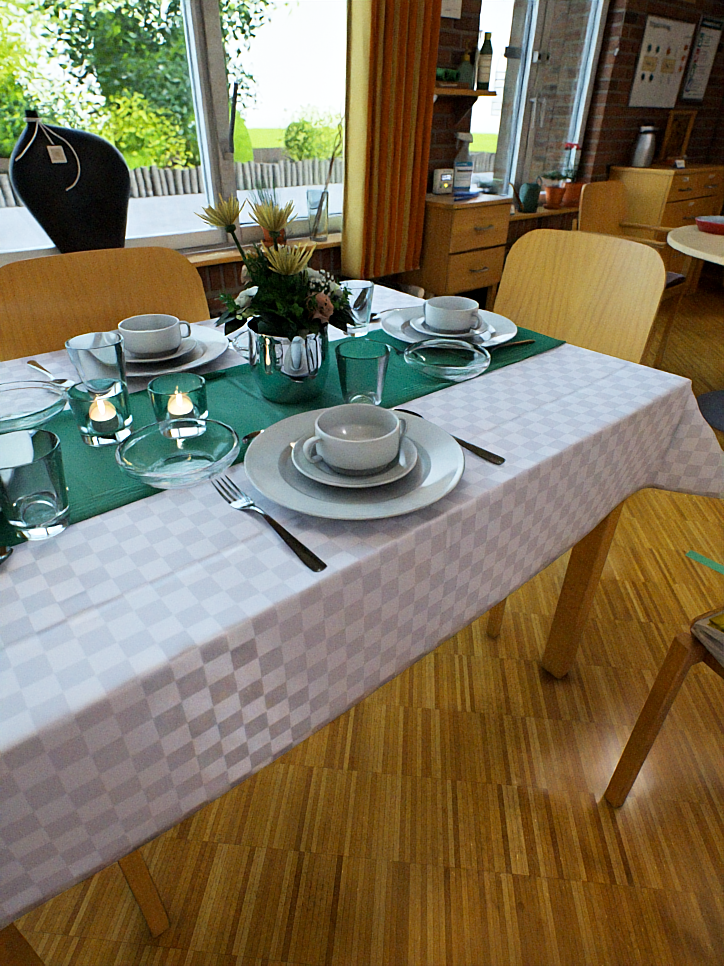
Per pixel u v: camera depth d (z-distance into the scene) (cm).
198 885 98.3
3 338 108.0
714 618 82.7
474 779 114.5
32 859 46.2
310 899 96.7
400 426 73.4
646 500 198.6
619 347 134.6
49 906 95.6
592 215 276.4
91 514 63.3
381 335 115.7
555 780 114.5
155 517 63.3
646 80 350.7
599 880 99.5
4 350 108.5
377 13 204.2
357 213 239.8
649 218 359.0
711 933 93.2
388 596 61.9
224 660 49.7
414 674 135.9
